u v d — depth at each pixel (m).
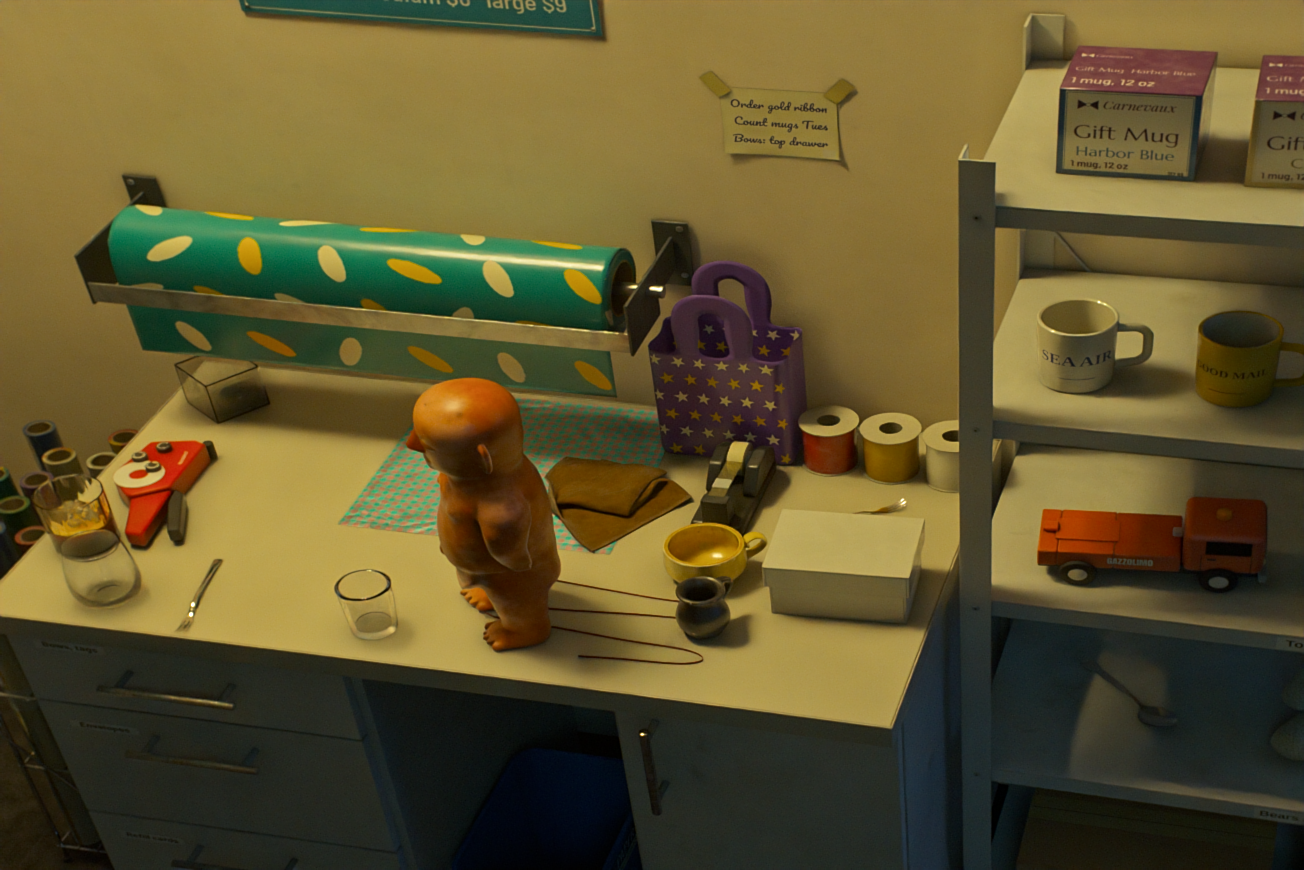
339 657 2.617
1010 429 2.427
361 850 2.968
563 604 2.671
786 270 2.775
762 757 2.611
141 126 2.864
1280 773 2.828
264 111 2.796
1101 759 2.864
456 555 2.516
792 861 2.749
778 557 2.585
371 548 2.782
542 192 2.780
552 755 3.240
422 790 2.972
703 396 2.815
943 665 2.737
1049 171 2.263
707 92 2.609
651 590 2.683
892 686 2.521
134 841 3.085
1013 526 2.745
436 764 3.004
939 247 2.691
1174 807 3.087
